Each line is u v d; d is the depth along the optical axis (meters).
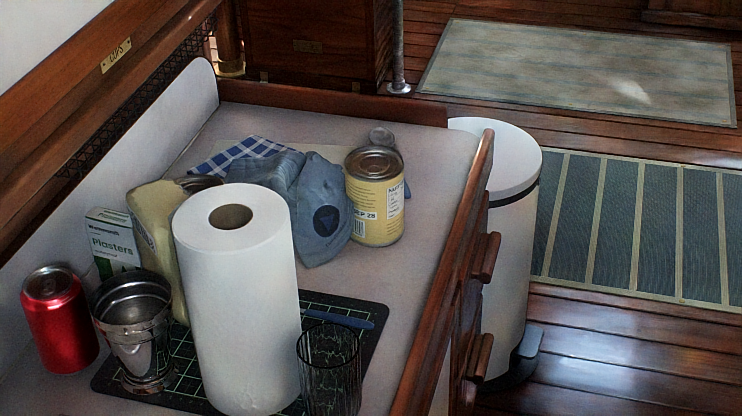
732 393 2.201
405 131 1.454
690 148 3.064
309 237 1.237
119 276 1.003
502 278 2.042
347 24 3.283
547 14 3.931
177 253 0.887
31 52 0.670
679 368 2.270
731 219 2.742
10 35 0.644
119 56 0.819
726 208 2.787
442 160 1.385
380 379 1.031
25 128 0.668
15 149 0.693
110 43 0.765
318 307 1.125
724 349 2.318
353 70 3.390
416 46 3.718
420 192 1.320
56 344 1.005
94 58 0.745
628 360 2.296
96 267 1.202
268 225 0.876
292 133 1.458
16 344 1.065
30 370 1.056
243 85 1.520
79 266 1.175
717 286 2.504
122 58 0.827
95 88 0.790
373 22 3.249
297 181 1.338
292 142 1.436
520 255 2.039
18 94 0.655
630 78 3.452
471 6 4.016
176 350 1.071
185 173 1.374
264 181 1.279
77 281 1.007
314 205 1.246
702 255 2.611
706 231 2.699
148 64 0.850
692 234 2.689
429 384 1.125
